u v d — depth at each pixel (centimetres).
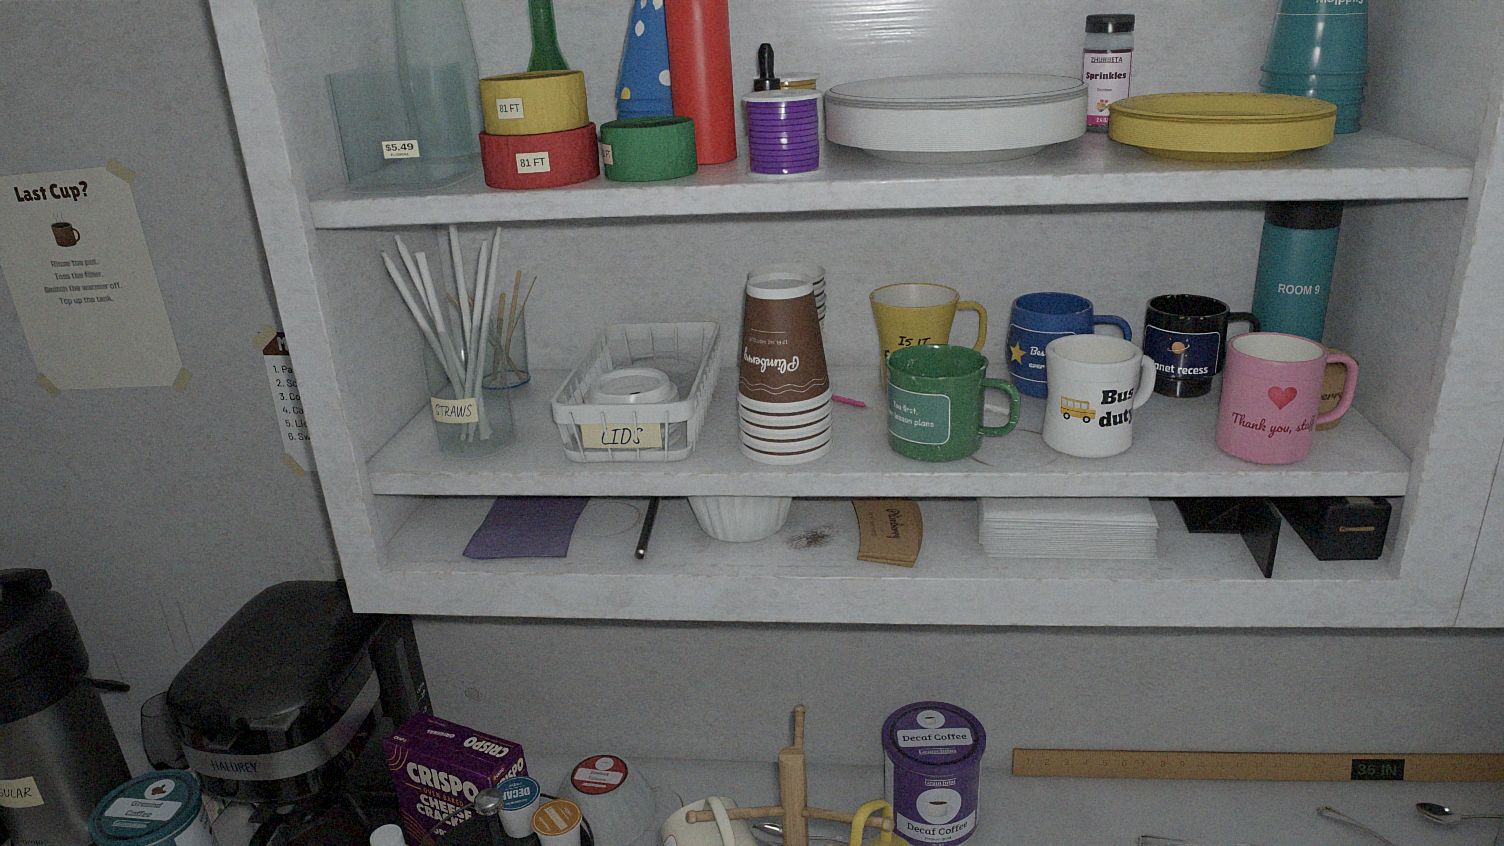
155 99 113.8
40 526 140.4
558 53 106.6
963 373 96.2
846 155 92.6
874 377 112.9
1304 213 95.7
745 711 139.5
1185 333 99.5
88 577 143.1
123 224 120.3
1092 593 91.5
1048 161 84.8
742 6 102.8
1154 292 109.9
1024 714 134.9
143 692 150.9
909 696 135.6
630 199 83.7
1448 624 88.9
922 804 123.2
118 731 154.9
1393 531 91.8
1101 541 93.8
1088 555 94.5
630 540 102.0
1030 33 100.9
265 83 80.9
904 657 133.2
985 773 138.1
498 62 107.6
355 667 113.3
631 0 103.7
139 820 118.3
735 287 114.8
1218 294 109.2
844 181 81.5
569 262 115.7
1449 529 85.3
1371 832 122.4
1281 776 132.8
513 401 112.1
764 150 83.5
